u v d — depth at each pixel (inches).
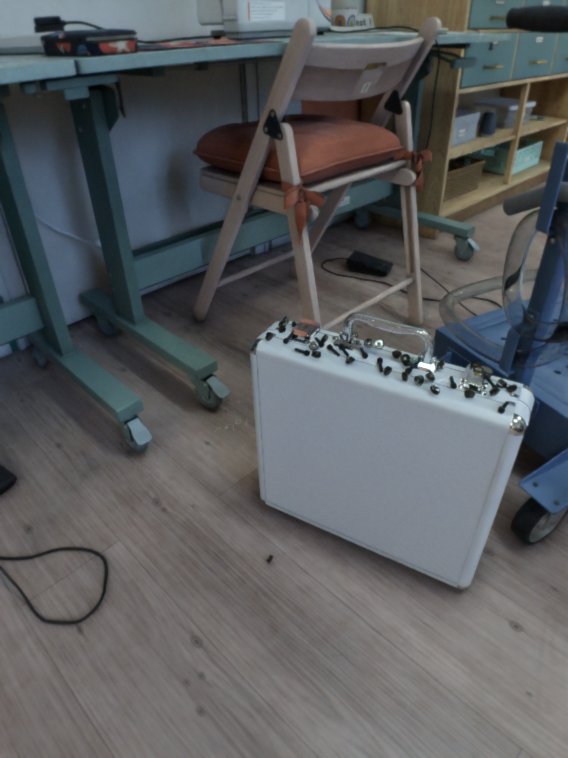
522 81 81.73
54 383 52.17
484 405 24.99
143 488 40.45
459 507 28.49
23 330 45.62
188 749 25.65
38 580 33.82
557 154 26.54
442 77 69.69
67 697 27.75
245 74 63.68
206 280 56.57
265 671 28.90
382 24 72.26
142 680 28.54
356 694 27.76
